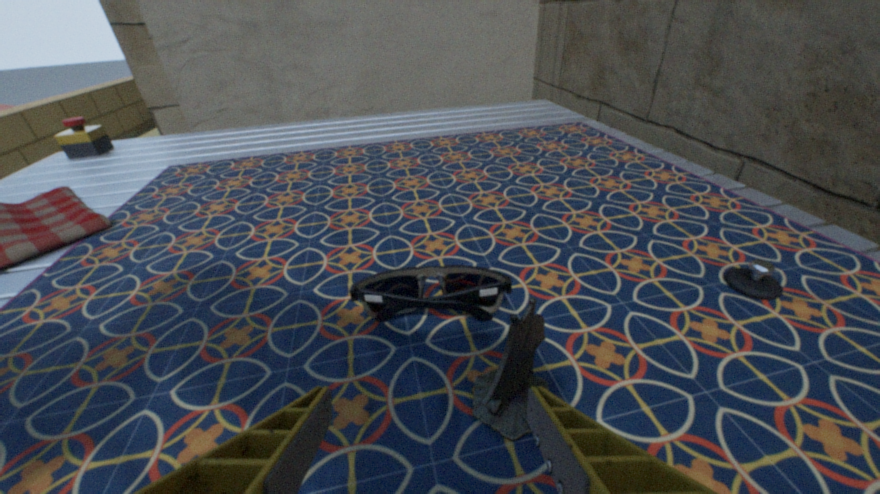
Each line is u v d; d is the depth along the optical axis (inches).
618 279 14.74
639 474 3.35
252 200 22.66
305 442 3.89
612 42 41.29
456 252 16.85
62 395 11.01
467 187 22.99
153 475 8.94
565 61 52.06
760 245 16.37
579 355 11.61
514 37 59.35
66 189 24.38
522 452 9.13
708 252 16.07
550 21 54.62
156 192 24.45
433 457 9.11
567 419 4.36
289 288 15.08
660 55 34.62
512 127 34.40
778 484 8.22
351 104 60.33
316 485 8.65
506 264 15.91
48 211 21.89
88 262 17.38
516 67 61.99
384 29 55.34
